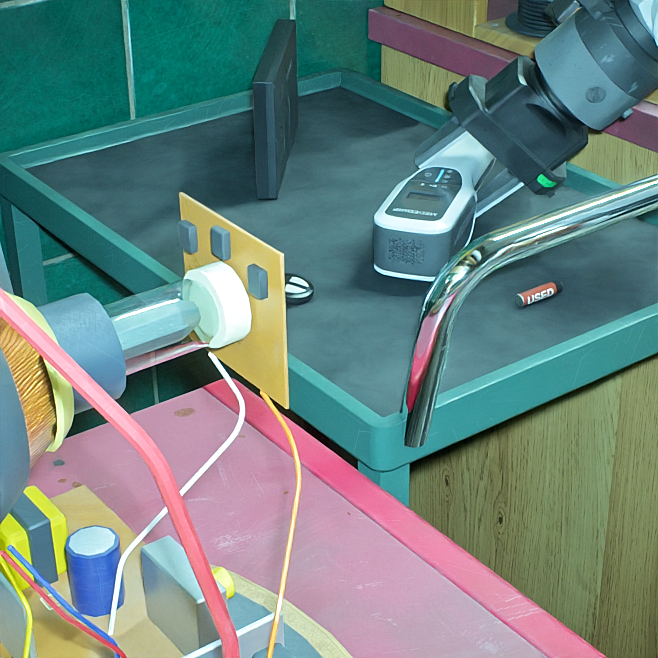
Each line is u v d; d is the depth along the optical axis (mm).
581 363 1039
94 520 750
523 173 1189
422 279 1137
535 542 1645
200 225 593
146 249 1212
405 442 953
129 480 887
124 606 690
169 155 1394
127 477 890
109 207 1288
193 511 858
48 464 904
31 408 508
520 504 1647
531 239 893
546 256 1191
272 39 1348
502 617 771
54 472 896
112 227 1251
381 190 1314
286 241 1222
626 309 1108
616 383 1450
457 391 978
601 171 1376
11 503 510
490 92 1169
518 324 1090
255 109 1257
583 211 918
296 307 1118
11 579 613
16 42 1348
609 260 1183
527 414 1585
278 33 1364
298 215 1268
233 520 850
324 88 1555
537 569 1658
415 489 1821
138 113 1460
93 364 535
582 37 1112
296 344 1067
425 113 1462
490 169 1282
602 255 1191
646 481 1458
